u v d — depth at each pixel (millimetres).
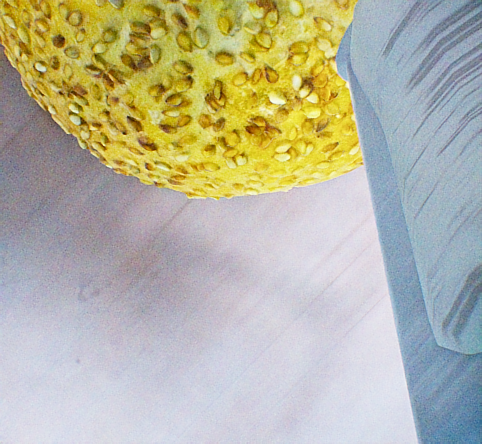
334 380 171
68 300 171
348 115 137
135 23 130
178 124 136
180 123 136
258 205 167
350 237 167
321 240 168
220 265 169
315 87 133
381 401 171
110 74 134
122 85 135
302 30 129
